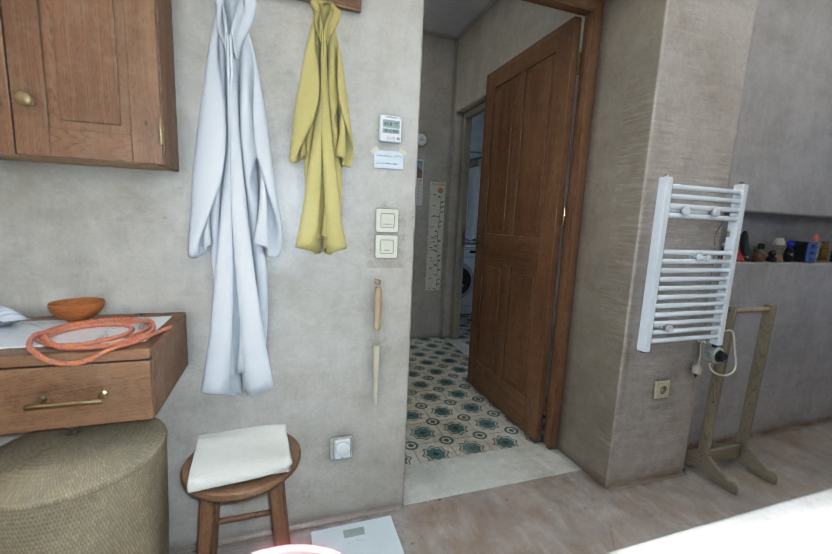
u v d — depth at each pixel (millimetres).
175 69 1123
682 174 1593
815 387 2380
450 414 2358
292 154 1189
